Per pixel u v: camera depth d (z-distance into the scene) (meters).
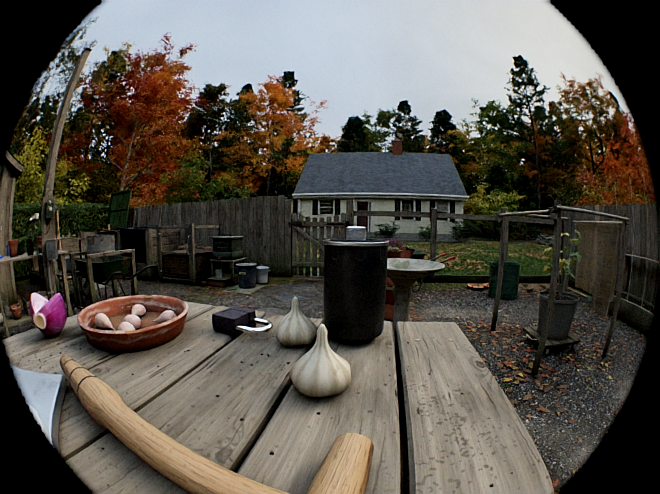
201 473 0.086
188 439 0.133
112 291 3.285
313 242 4.784
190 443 0.130
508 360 1.581
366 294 0.290
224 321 0.320
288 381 0.232
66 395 0.123
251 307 3.083
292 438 0.150
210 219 5.168
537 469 0.079
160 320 0.308
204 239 5.239
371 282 0.290
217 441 0.138
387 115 34.825
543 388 1.138
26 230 3.071
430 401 0.186
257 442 0.144
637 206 1.516
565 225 3.671
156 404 0.162
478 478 0.095
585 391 0.900
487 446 0.121
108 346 0.220
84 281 2.702
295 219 4.835
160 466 0.086
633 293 1.625
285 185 29.537
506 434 0.126
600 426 0.495
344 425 0.165
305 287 4.155
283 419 0.170
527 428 0.854
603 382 0.865
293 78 33.752
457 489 0.092
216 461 0.119
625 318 1.484
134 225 5.677
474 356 0.253
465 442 0.131
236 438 0.144
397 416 0.174
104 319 0.268
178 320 0.288
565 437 0.643
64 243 2.553
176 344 0.278
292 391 0.209
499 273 2.116
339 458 0.107
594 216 2.736
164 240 4.525
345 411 0.182
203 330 0.330
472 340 2.048
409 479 0.111
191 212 5.254
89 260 2.173
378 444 0.143
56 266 2.400
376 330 0.302
